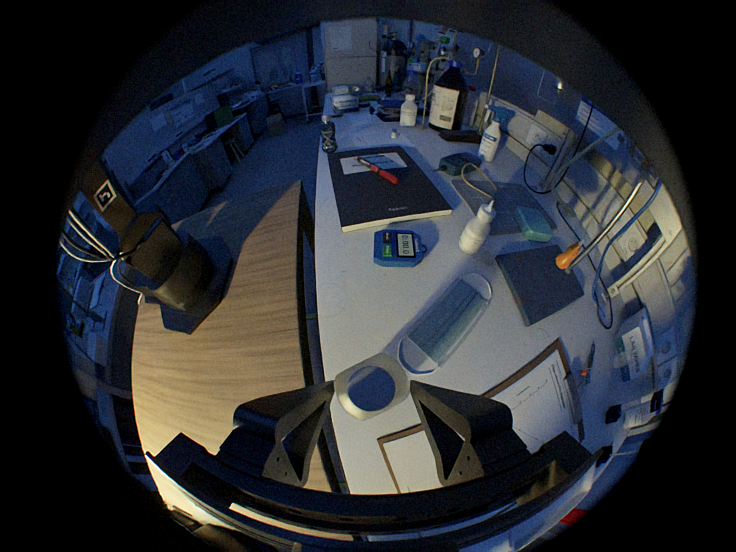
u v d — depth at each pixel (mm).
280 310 253
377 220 330
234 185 2099
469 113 671
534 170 543
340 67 1268
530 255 298
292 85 3028
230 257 289
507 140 621
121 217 89
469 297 268
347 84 1457
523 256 296
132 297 376
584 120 194
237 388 189
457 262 304
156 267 179
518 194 423
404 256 288
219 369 198
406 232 315
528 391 187
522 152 568
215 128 1918
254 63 2301
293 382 203
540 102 303
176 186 1246
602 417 117
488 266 301
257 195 395
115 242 1382
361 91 1101
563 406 160
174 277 191
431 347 233
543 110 310
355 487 134
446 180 431
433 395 85
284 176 2109
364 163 419
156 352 186
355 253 310
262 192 400
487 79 553
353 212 340
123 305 312
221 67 1957
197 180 1614
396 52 1008
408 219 347
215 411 163
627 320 199
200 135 1759
